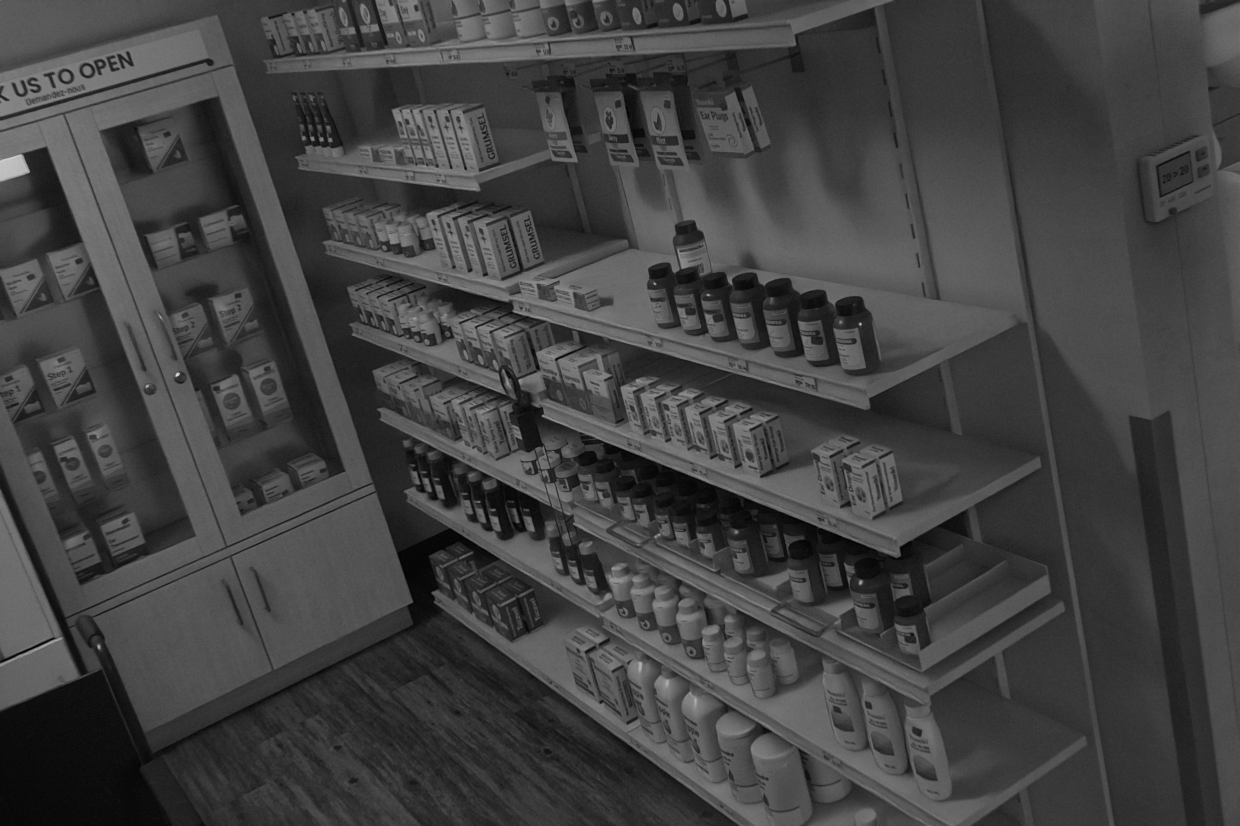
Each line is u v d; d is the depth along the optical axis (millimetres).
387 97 4104
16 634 3528
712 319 2385
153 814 2612
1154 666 2282
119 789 2576
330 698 4135
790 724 2682
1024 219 2151
